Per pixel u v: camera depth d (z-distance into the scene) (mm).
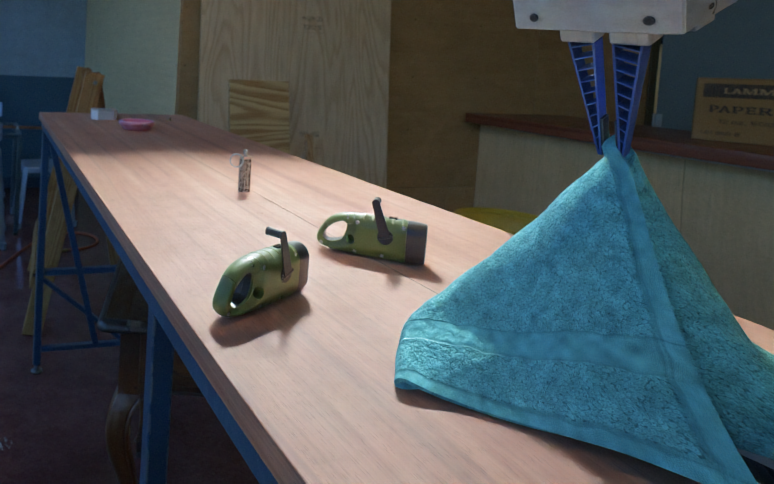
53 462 1925
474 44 3366
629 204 440
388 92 3119
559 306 453
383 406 454
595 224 452
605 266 439
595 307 434
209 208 1034
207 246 827
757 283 2225
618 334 421
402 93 3260
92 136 1839
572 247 459
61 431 2096
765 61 3463
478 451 400
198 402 2325
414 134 3297
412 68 3267
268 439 417
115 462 1379
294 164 1520
